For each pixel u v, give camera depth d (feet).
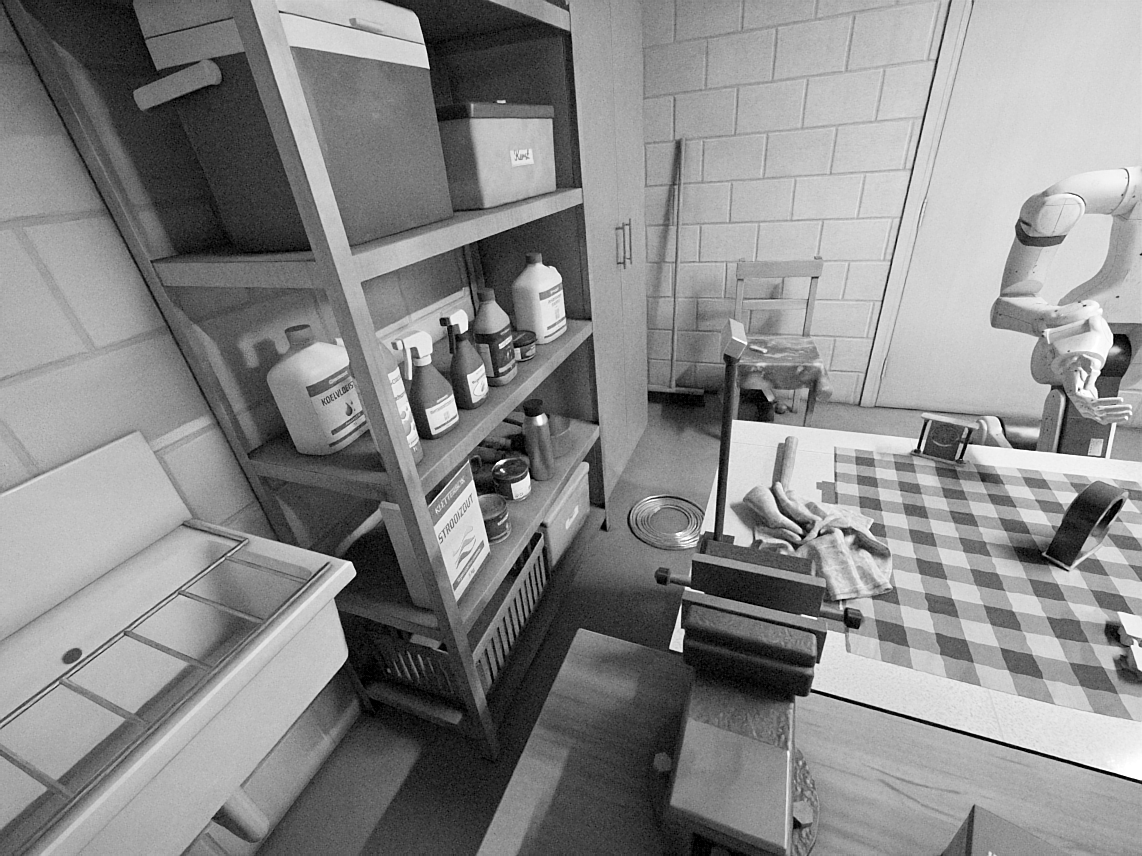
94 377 2.694
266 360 3.589
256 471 3.455
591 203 5.330
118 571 2.821
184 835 2.167
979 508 3.384
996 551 3.048
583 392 6.203
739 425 4.611
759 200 8.273
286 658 2.504
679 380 10.435
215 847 3.665
